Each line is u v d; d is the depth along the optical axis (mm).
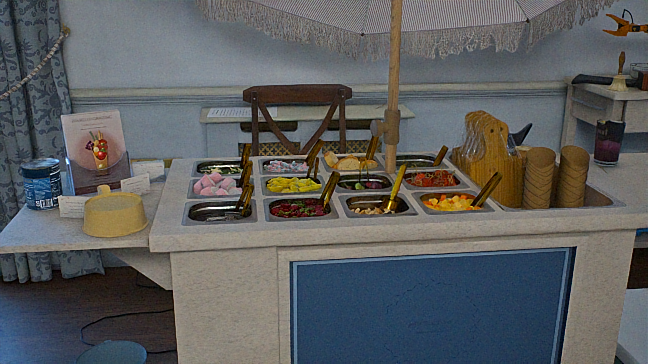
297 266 1514
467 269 1579
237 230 1449
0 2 2528
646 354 1874
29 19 2586
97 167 1737
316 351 1594
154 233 1429
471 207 1597
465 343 1645
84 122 1722
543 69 3084
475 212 1563
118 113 1767
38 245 1414
